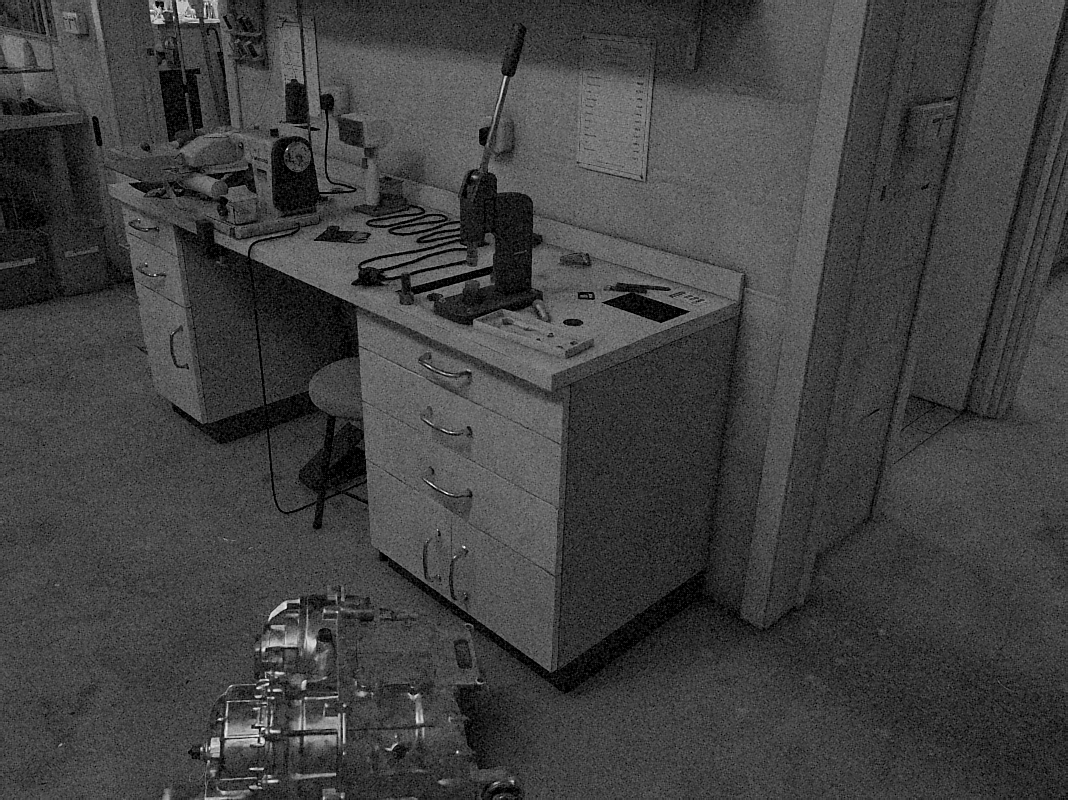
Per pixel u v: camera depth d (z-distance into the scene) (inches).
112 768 70.85
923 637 87.38
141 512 103.03
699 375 77.74
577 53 83.79
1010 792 71.13
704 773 71.98
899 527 104.50
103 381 133.74
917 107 78.52
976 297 125.60
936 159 86.32
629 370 70.04
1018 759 74.14
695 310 76.01
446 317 72.41
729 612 89.96
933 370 132.83
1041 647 86.55
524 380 67.86
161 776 70.29
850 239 73.41
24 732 73.84
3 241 159.97
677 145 78.98
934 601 92.42
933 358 132.29
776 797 70.09
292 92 95.28
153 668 80.80
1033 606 92.12
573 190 89.04
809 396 77.55
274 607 88.75
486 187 69.72
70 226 167.12
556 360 65.73
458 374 71.77
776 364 78.29
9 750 72.16
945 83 82.27
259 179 94.01
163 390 120.88
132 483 108.54
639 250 84.45
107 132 165.23
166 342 115.30
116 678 79.57
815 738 75.56
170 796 59.97
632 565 80.09
